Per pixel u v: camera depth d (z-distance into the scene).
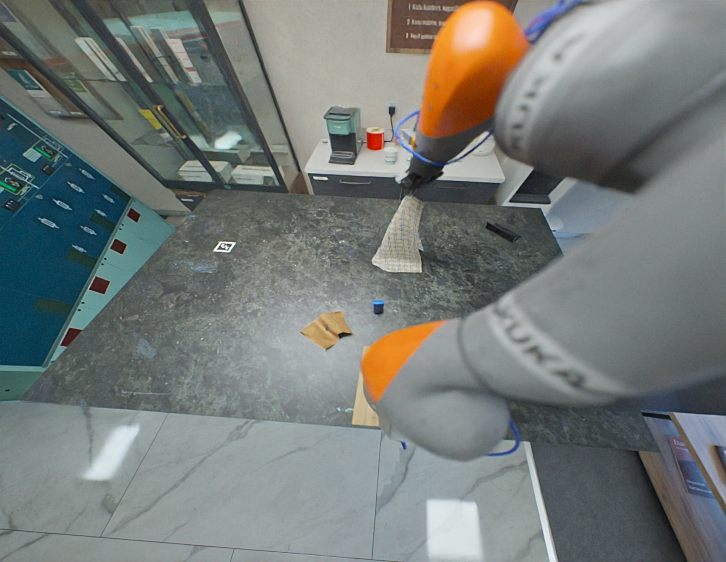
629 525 1.039
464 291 0.877
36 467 1.119
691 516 0.953
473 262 0.964
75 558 0.953
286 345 0.740
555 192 1.360
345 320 0.796
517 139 0.219
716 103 0.142
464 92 0.277
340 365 0.707
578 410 0.648
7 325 0.753
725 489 0.810
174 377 0.677
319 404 0.644
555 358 0.163
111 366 0.692
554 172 0.226
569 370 0.160
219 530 1.008
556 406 0.653
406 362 0.275
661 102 0.148
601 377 0.152
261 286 0.872
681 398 1.355
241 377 0.681
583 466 1.160
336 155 1.223
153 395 0.649
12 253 0.810
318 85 1.148
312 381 0.679
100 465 1.128
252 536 0.999
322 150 1.297
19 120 0.934
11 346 0.749
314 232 1.051
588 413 0.644
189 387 0.662
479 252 0.998
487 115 0.308
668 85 0.143
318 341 0.714
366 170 1.181
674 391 1.377
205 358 0.711
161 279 0.881
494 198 1.527
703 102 0.144
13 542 0.976
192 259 0.943
